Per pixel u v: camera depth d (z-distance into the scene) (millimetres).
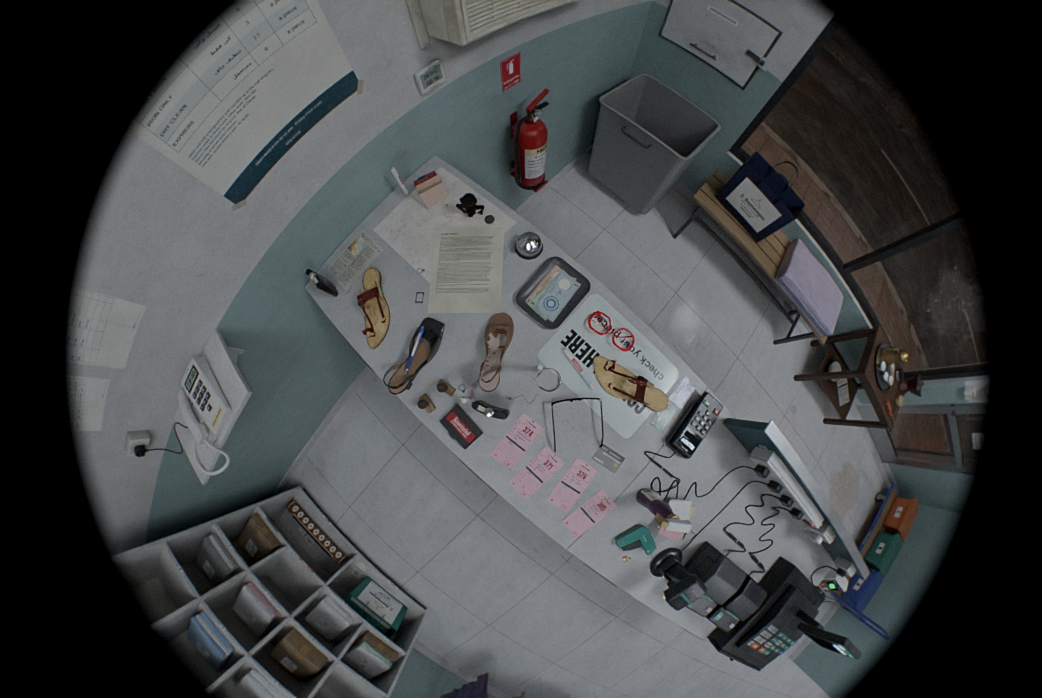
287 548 1176
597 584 1646
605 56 1044
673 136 1487
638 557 798
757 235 1358
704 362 1776
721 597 654
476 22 441
